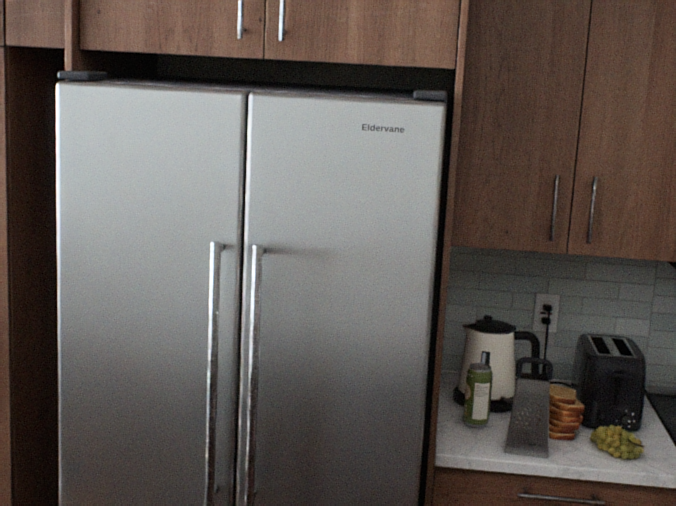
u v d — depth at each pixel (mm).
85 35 2222
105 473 2231
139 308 2145
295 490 2186
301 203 2060
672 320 2809
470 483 2324
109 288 2144
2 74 2261
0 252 2346
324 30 2160
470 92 2433
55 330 2676
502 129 2442
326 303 2095
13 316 2401
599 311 2828
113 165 2090
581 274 2813
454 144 2136
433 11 2126
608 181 2437
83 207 2116
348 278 2079
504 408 2593
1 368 2404
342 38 2159
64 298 2161
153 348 2160
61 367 2193
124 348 2167
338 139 2025
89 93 2066
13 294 2392
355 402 2131
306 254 2080
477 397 2448
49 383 2660
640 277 2796
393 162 2021
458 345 2895
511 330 2599
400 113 2000
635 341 2833
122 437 2209
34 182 2468
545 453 2300
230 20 2179
